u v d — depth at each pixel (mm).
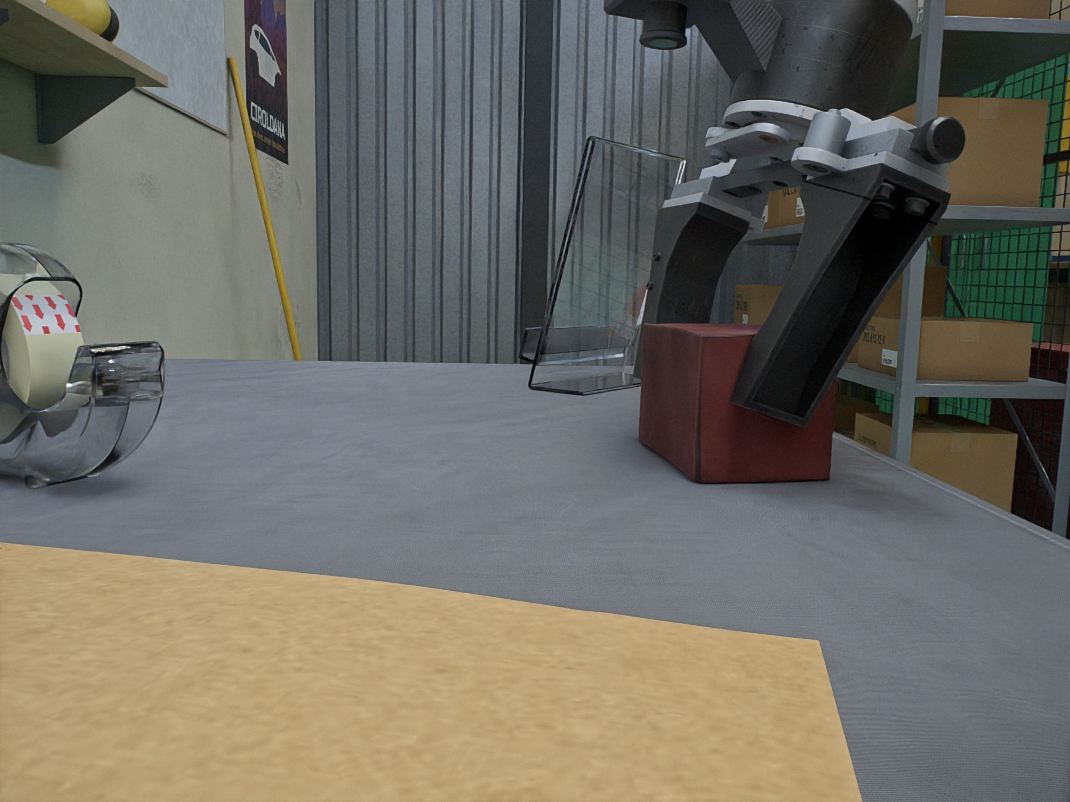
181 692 138
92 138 1855
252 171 3067
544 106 4130
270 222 2830
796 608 196
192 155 2463
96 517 255
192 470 316
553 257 4304
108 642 155
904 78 2633
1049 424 2643
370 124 4178
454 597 188
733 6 317
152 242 2187
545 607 187
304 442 372
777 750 130
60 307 295
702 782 120
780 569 222
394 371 644
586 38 4181
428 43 4142
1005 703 154
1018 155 2256
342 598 183
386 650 159
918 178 267
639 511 274
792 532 255
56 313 292
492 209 4276
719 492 301
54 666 144
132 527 246
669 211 406
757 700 147
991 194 2268
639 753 127
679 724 137
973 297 3910
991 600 204
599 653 164
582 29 4185
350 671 150
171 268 2317
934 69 2128
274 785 116
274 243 2837
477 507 275
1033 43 2221
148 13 2122
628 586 208
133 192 2068
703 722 138
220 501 275
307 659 153
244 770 119
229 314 2827
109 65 1545
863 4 314
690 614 191
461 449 365
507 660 159
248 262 3034
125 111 2017
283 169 3509
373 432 399
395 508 272
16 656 147
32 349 282
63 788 113
